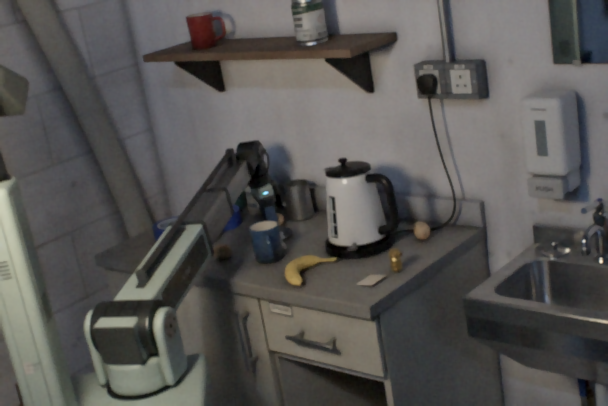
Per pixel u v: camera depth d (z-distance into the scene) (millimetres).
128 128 3204
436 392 2422
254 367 2544
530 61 2286
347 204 2432
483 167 2474
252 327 2491
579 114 2252
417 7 2436
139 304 1979
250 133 2982
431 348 2388
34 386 1854
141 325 1947
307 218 2811
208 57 2688
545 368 2290
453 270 2436
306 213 2805
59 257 3039
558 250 2343
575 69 2220
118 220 3204
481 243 2530
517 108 2352
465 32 2372
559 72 2248
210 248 2299
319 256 2512
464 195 2543
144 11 3102
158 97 3204
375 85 2607
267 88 2869
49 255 3011
